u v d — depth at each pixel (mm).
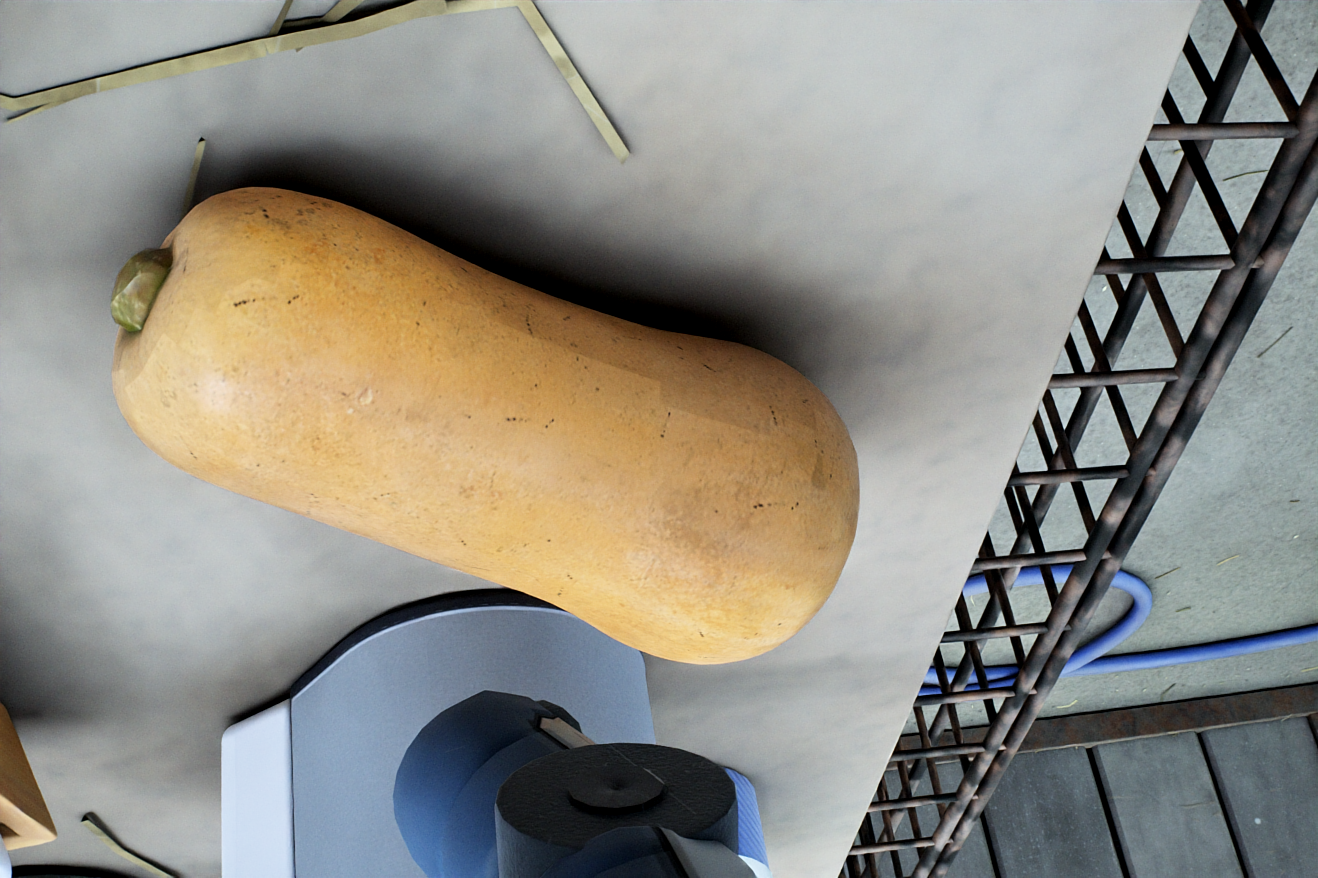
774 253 295
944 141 278
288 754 384
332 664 379
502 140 264
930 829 2265
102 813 438
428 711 354
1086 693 2332
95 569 344
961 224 295
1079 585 439
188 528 337
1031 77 268
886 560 386
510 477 259
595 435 264
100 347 289
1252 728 2381
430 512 259
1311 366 1751
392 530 263
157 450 249
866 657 424
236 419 239
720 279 298
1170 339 389
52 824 367
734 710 438
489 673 358
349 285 243
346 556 353
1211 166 1470
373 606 371
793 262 297
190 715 401
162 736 407
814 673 427
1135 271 337
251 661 383
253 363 236
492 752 135
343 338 241
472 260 285
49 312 280
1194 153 372
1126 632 2144
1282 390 1780
